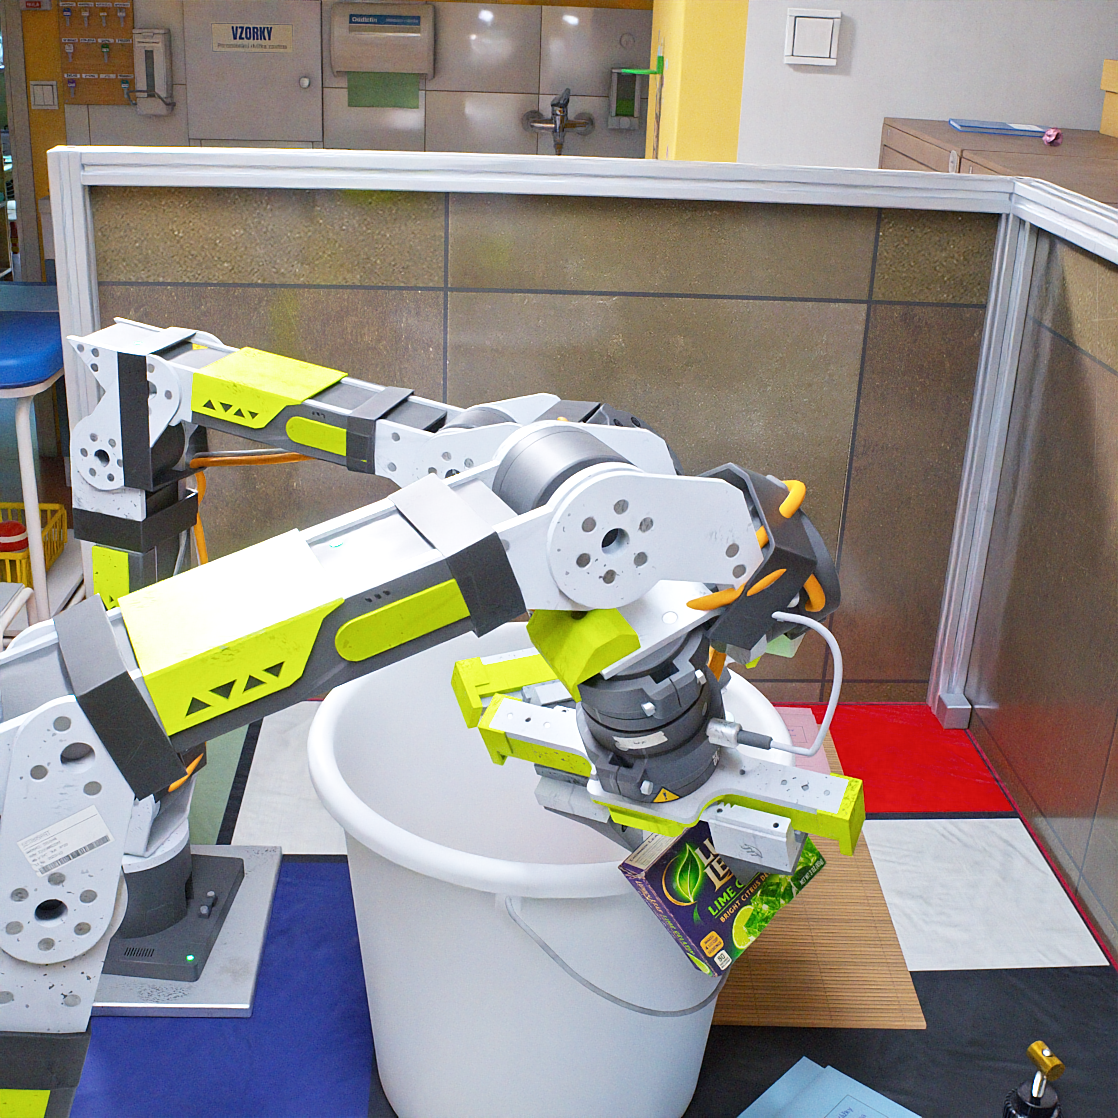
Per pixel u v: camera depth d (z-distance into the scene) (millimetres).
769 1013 1052
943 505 1437
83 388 1318
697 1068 930
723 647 604
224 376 877
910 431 1404
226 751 1379
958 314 1359
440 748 1000
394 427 853
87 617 523
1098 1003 1075
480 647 993
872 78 2136
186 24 4008
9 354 2625
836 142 2174
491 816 1040
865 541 1448
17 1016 520
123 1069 975
